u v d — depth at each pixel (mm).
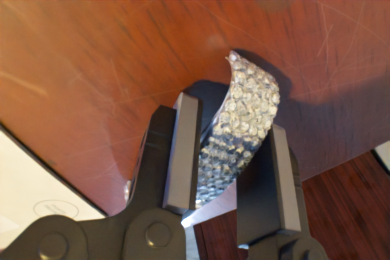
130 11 66
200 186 84
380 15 78
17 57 67
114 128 93
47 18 62
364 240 409
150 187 60
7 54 66
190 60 79
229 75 86
